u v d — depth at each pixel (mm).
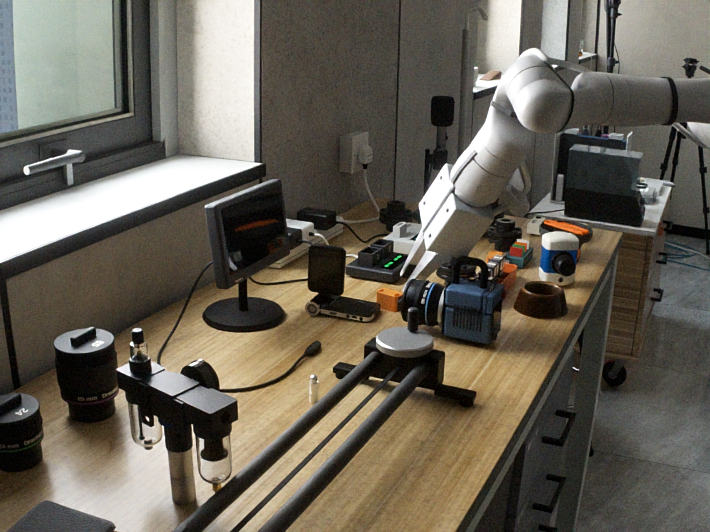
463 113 2426
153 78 1509
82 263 1122
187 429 776
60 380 926
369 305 1292
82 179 1358
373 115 1955
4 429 808
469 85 2604
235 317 1238
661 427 2723
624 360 2960
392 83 2030
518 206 1123
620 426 2735
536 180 3735
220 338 1190
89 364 914
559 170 3057
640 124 1055
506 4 3139
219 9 1466
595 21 4825
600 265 1540
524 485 1456
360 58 1840
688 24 4586
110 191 1309
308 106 1655
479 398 1032
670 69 4714
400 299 1219
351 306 1285
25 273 1022
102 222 1142
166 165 1498
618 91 1019
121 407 984
